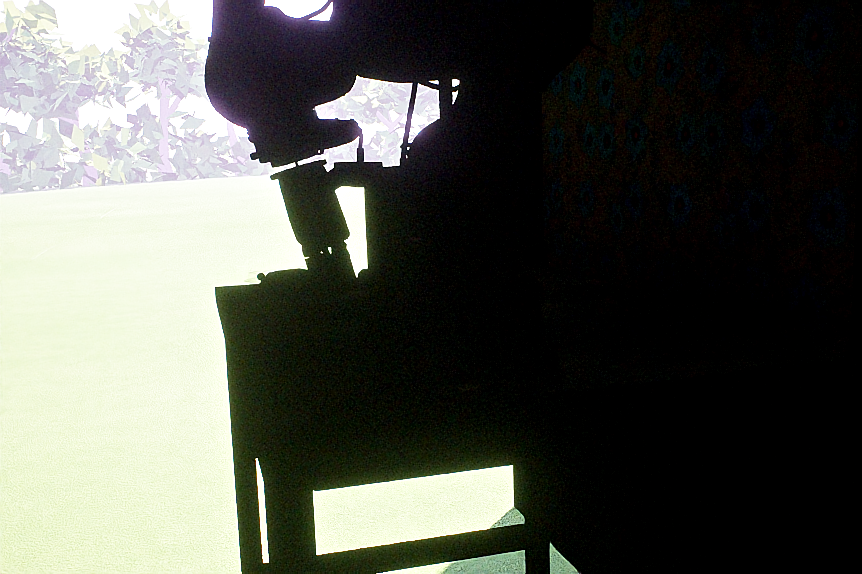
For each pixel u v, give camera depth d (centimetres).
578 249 149.1
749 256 103.6
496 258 82.0
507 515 231.7
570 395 76.4
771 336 95.1
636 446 80.0
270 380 83.9
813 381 83.0
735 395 80.9
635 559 174.4
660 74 119.7
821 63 89.7
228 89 93.8
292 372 86.8
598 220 141.1
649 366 83.9
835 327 90.6
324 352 95.3
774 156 97.9
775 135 97.5
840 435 85.9
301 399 76.7
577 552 201.5
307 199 108.5
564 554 208.7
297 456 68.6
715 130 108.4
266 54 93.7
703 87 110.2
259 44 92.9
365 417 71.8
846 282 88.6
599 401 77.3
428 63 82.8
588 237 145.1
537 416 75.9
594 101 139.3
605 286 134.7
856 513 87.7
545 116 158.5
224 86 94.0
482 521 228.5
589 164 142.7
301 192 108.4
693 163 113.6
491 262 81.9
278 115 97.5
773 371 81.7
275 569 72.5
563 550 209.3
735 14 102.8
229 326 112.8
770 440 130.3
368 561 159.6
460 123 80.5
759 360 84.7
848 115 86.6
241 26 91.2
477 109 80.0
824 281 91.7
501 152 82.0
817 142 91.1
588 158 142.9
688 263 116.5
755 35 99.6
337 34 85.1
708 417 82.6
